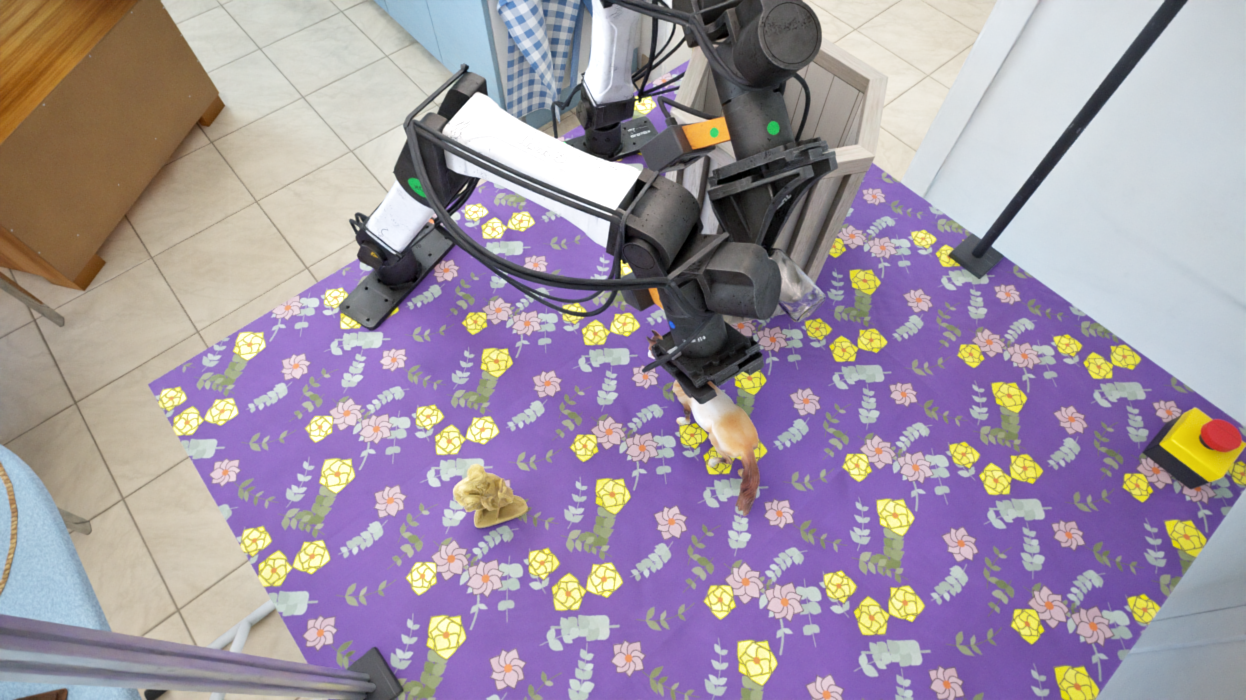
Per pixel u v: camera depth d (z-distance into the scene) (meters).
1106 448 0.900
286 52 2.434
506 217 1.092
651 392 0.939
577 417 0.920
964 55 2.434
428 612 0.797
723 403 0.797
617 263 0.631
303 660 1.455
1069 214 1.457
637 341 0.979
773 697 0.754
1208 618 1.083
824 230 0.840
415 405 0.928
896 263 1.049
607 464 0.887
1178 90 1.172
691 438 0.906
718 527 0.847
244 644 1.470
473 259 1.051
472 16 1.855
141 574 1.542
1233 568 1.161
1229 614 1.047
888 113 2.287
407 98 2.318
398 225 0.838
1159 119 1.220
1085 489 0.872
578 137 1.167
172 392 0.937
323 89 2.339
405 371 0.954
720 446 0.788
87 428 1.720
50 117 1.719
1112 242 1.419
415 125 0.614
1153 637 1.167
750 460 0.778
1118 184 1.341
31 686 0.650
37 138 1.698
